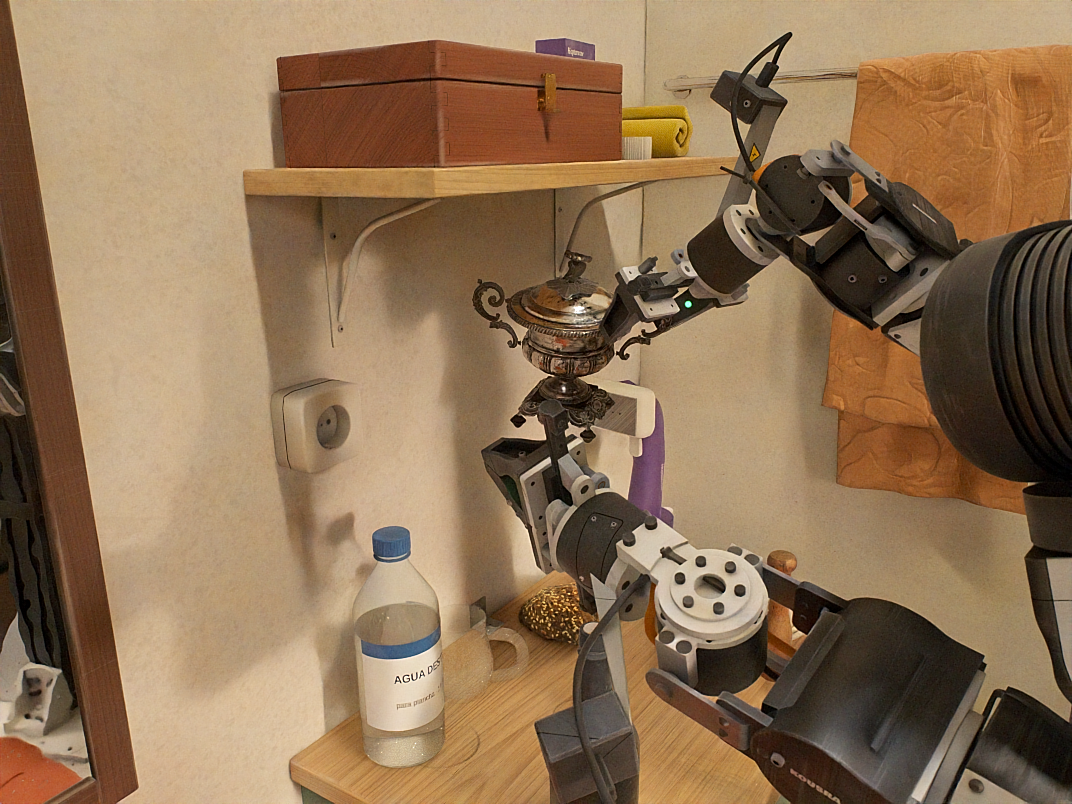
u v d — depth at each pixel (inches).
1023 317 12.84
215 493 28.66
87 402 24.64
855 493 47.19
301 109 27.32
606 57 44.88
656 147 38.27
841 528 48.09
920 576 46.29
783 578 18.35
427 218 35.32
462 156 25.28
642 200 50.26
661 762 32.43
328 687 34.35
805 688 16.02
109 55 23.79
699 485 52.38
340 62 25.94
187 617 28.43
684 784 31.29
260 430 29.82
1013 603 44.01
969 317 13.41
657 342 51.70
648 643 40.26
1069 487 13.95
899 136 39.27
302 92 27.12
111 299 24.80
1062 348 12.36
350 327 32.63
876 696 15.42
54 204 23.13
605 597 18.66
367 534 34.98
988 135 37.03
